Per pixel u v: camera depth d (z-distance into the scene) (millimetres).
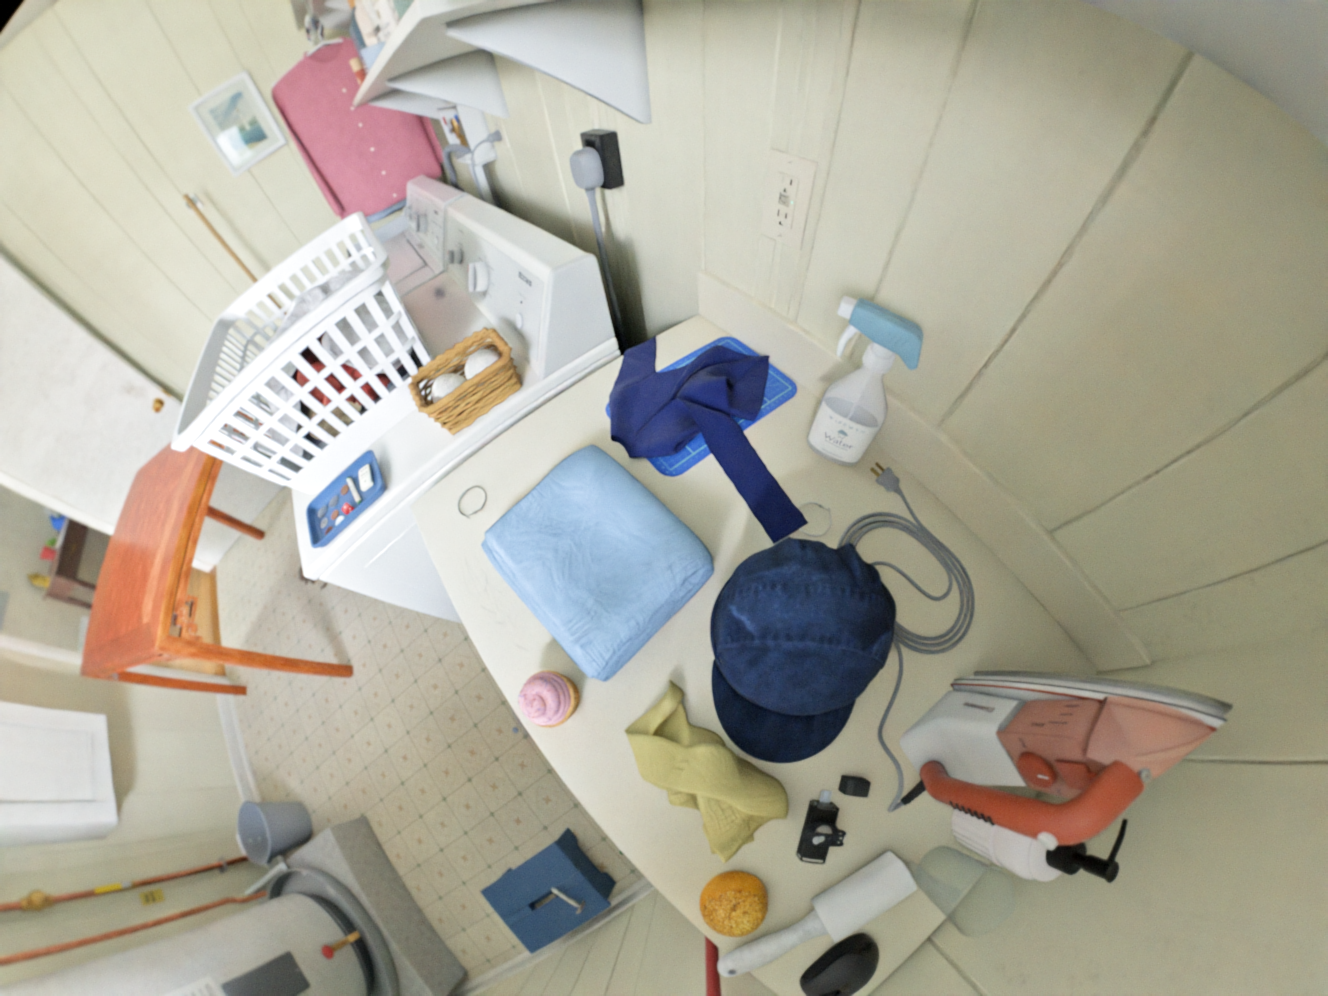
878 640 293
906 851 291
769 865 296
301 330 306
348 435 475
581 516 426
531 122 546
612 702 372
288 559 1381
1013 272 230
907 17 129
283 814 765
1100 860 138
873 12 139
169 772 530
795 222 369
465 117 607
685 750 321
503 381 519
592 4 206
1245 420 120
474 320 658
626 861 946
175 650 467
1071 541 329
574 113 455
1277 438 100
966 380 342
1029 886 210
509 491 481
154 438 775
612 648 340
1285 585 114
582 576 390
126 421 619
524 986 579
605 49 263
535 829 980
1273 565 124
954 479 425
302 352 409
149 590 469
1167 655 255
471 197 648
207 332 845
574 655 363
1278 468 105
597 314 543
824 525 456
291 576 1342
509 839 957
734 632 316
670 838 311
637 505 420
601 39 249
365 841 836
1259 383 100
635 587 367
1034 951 146
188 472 646
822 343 471
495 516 466
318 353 351
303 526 462
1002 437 344
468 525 461
